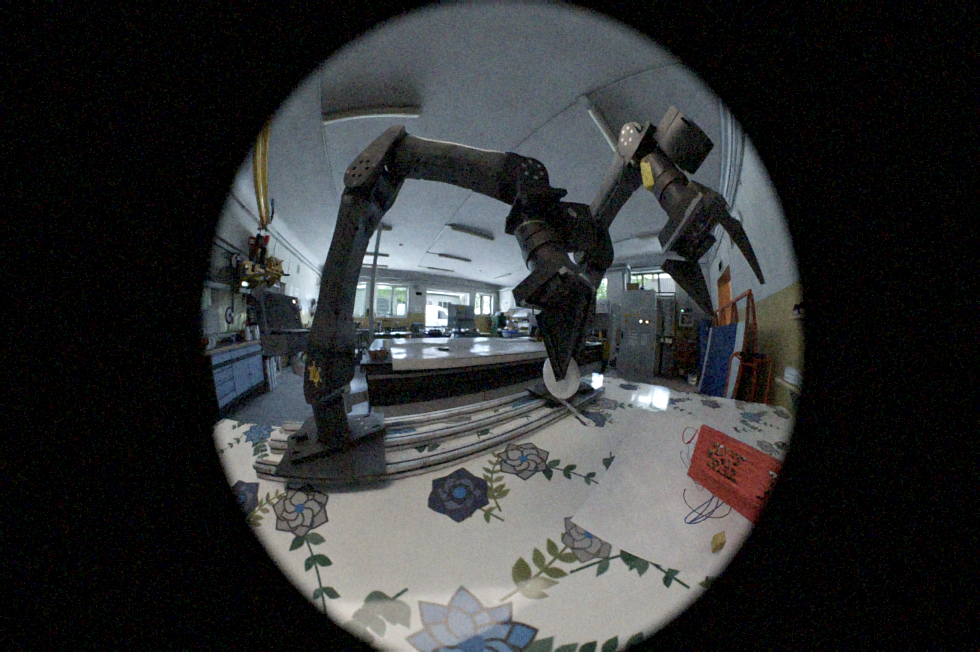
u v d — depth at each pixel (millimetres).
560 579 80
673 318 3481
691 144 64
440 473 225
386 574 64
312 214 2002
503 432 321
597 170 1867
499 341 2502
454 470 236
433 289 8504
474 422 353
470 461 262
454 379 1415
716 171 682
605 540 110
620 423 358
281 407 1163
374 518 120
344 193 154
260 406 870
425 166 191
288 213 1513
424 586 67
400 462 208
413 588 61
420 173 205
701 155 64
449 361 1353
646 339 2967
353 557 63
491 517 160
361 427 236
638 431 309
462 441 316
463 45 396
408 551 98
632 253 4294
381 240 4126
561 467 247
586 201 2660
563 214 218
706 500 82
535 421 371
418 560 91
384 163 161
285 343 684
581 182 2211
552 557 106
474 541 127
